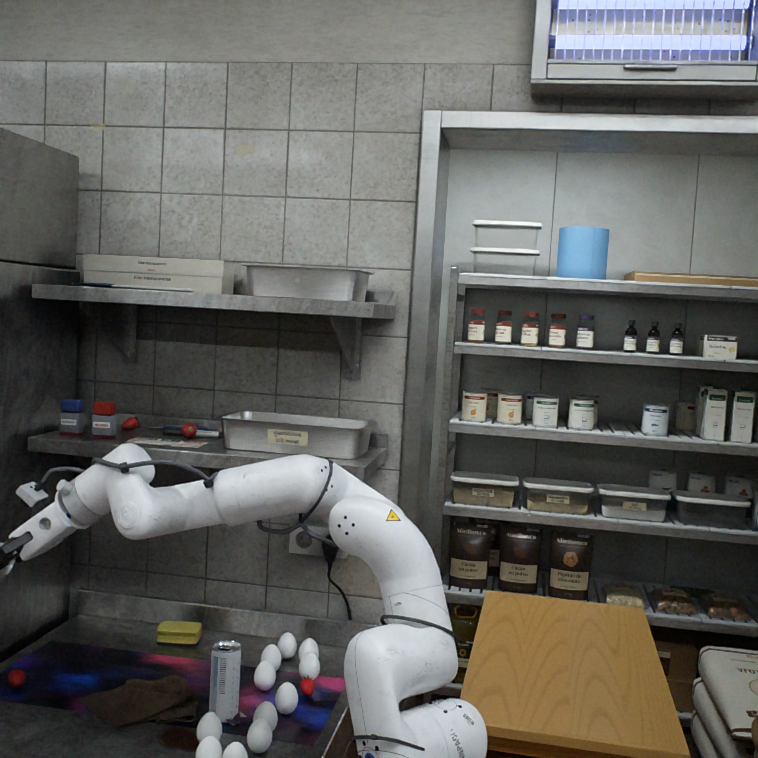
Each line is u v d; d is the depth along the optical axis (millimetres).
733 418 3241
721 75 1671
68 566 2053
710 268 3601
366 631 1106
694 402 3543
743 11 1663
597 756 1945
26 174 1777
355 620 1985
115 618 2053
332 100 1919
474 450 3819
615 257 3664
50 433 1867
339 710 1646
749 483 3472
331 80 1917
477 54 1861
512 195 3722
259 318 1980
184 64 1973
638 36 1743
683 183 3598
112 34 2002
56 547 1994
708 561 3675
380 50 1897
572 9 1810
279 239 1960
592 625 2664
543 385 3749
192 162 1985
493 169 3729
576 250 3296
